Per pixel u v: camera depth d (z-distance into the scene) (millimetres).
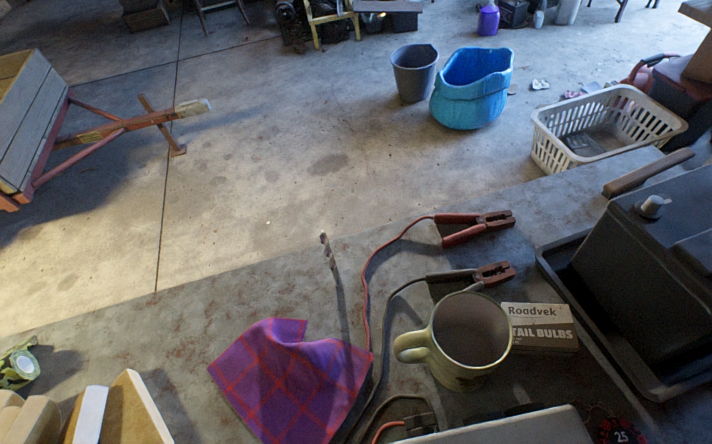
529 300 564
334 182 2022
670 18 2676
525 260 607
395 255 641
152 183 2186
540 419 352
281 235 1834
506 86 1921
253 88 2719
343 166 2093
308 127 2354
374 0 3043
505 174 1919
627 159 717
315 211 1907
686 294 395
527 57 2569
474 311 492
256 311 604
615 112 1939
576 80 2346
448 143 2115
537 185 702
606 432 446
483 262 613
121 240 1933
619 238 459
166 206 2053
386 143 2174
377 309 583
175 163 2278
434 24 3019
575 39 2643
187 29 3507
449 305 479
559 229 636
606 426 450
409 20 2914
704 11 1353
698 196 440
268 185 2066
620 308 498
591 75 2361
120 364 574
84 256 1893
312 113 2443
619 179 652
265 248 1796
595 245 505
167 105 2706
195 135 2436
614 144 1957
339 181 2023
